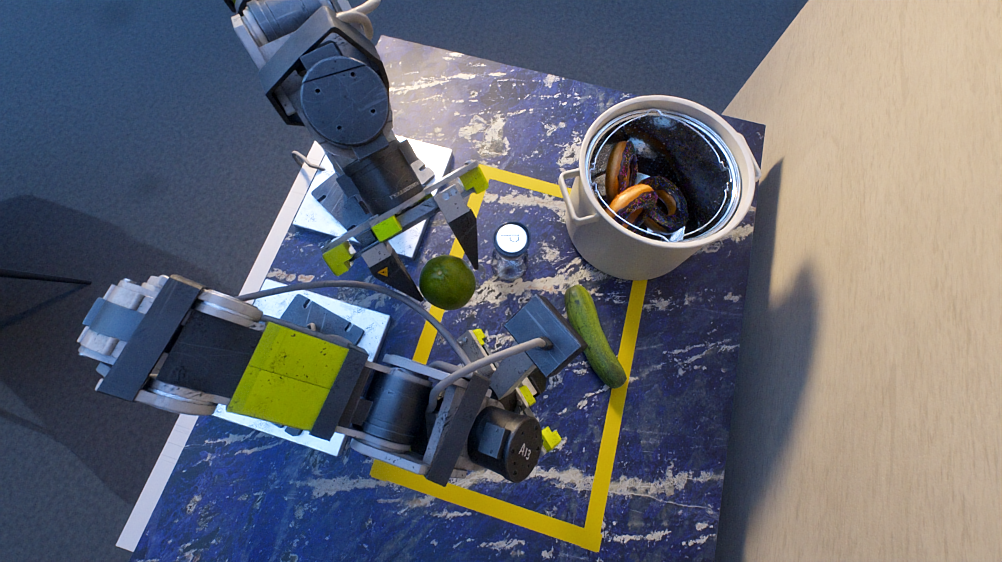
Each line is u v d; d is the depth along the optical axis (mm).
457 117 809
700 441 633
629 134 667
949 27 521
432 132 799
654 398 652
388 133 335
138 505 611
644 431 638
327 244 377
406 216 384
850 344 541
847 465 496
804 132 781
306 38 280
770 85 977
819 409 563
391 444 340
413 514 605
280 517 604
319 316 666
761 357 724
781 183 812
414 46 861
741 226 739
